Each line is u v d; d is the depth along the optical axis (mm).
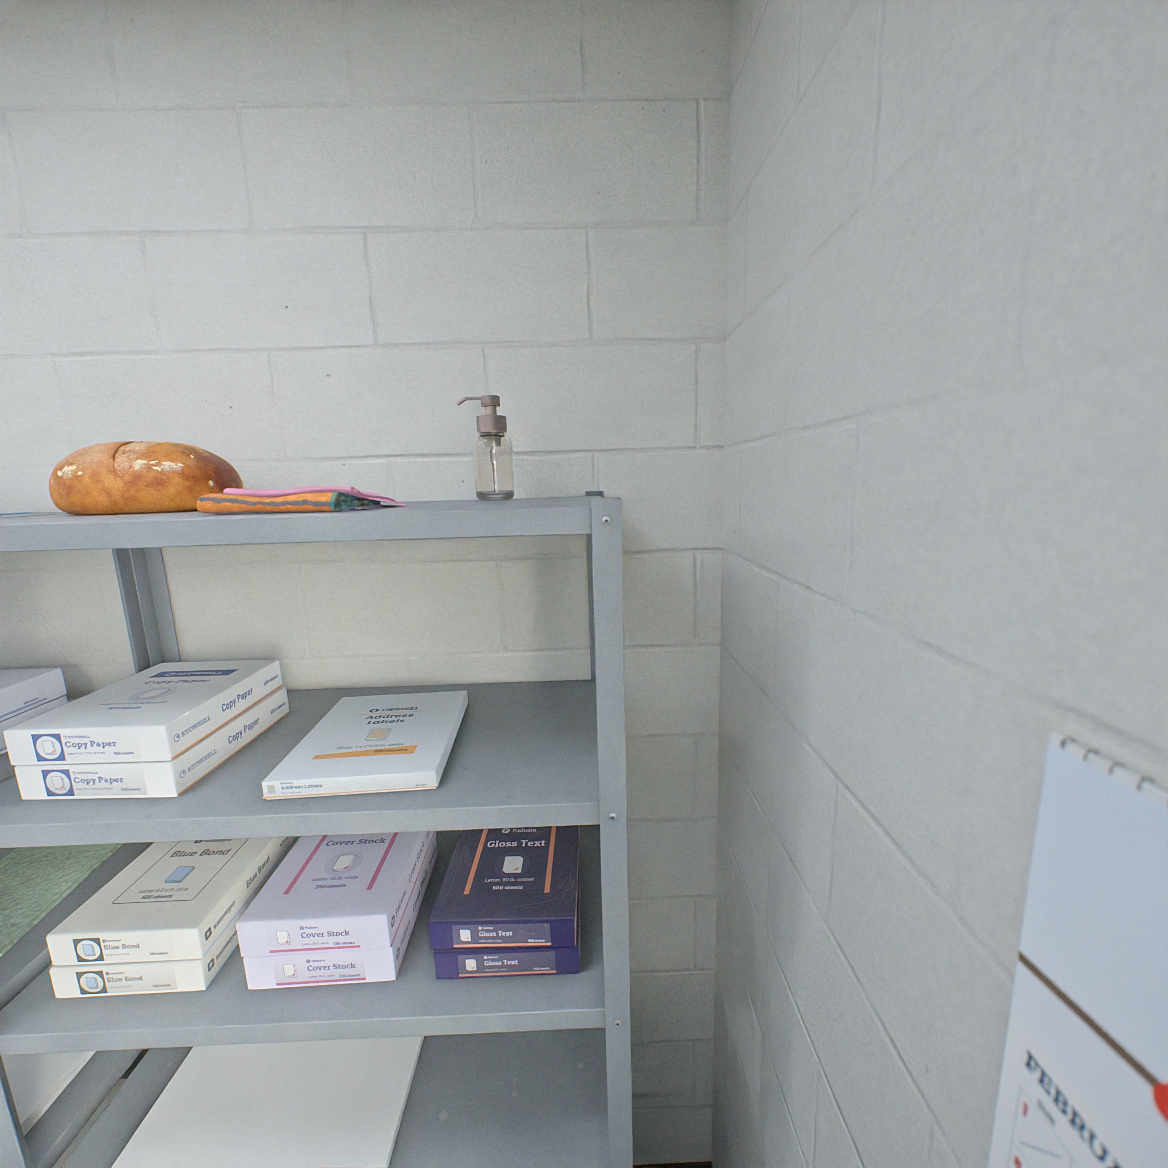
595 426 1066
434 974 825
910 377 472
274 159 968
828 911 670
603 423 1065
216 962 836
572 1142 878
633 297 1024
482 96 957
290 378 1037
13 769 850
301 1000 790
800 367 701
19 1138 809
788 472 752
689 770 1207
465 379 1044
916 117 453
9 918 954
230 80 944
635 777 1208
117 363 1025
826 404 632
